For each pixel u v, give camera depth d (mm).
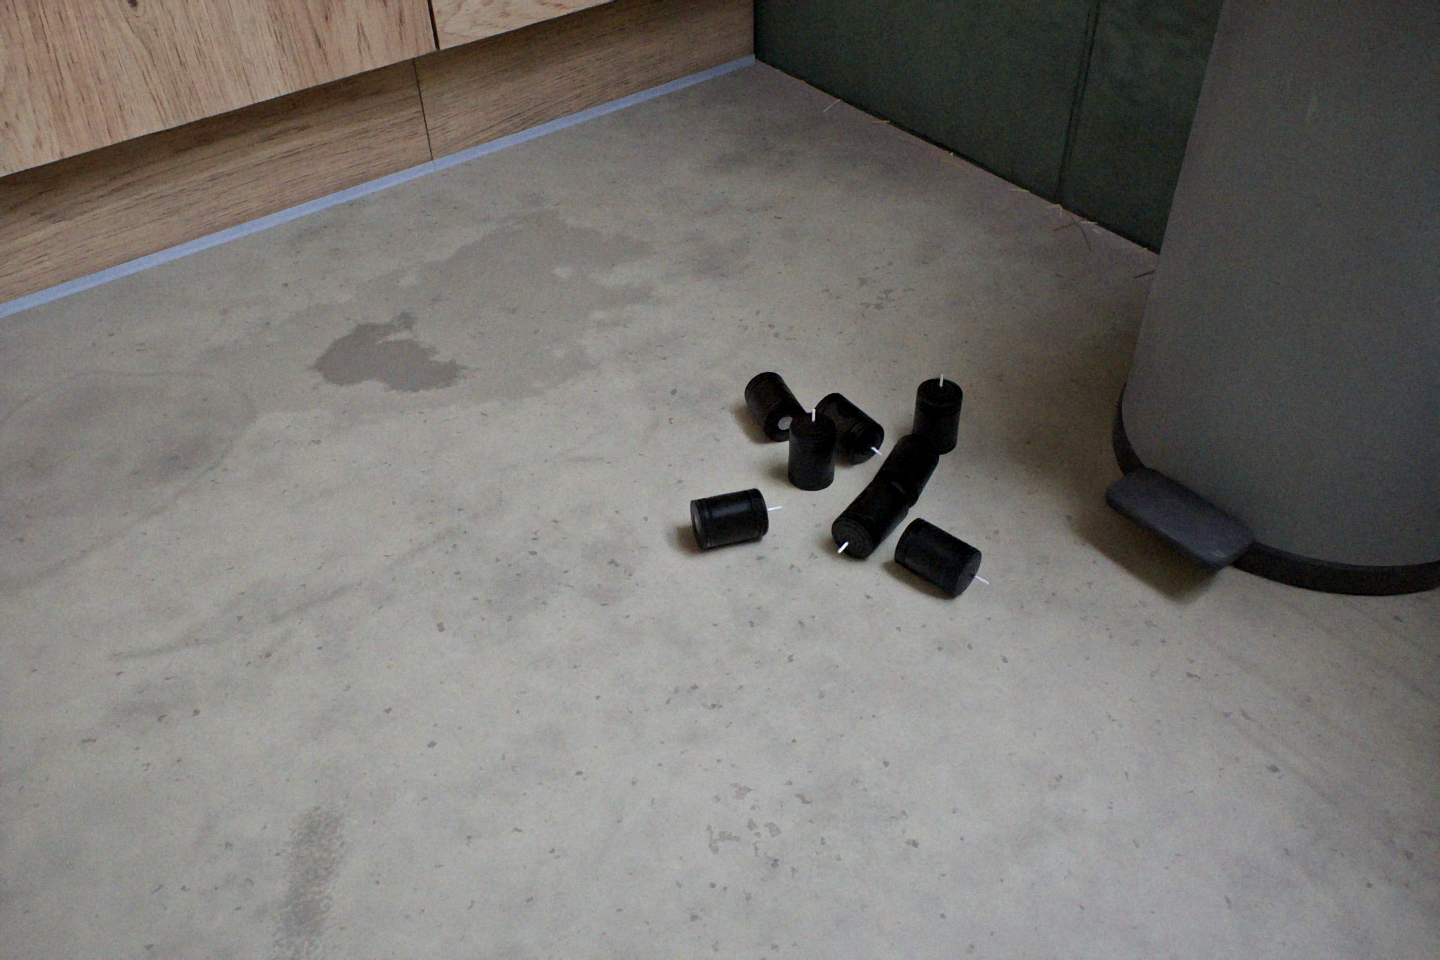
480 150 1339
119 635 818
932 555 812
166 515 908
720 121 1393
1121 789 705
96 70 1004
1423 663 770
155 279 1164
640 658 790
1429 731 730
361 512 905
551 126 1380
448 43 1182
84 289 1154
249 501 917
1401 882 657
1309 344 721
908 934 642
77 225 1122
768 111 1409
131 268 1171
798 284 1126
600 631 809
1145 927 641
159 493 927
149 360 1062
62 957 645
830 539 869
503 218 1235
